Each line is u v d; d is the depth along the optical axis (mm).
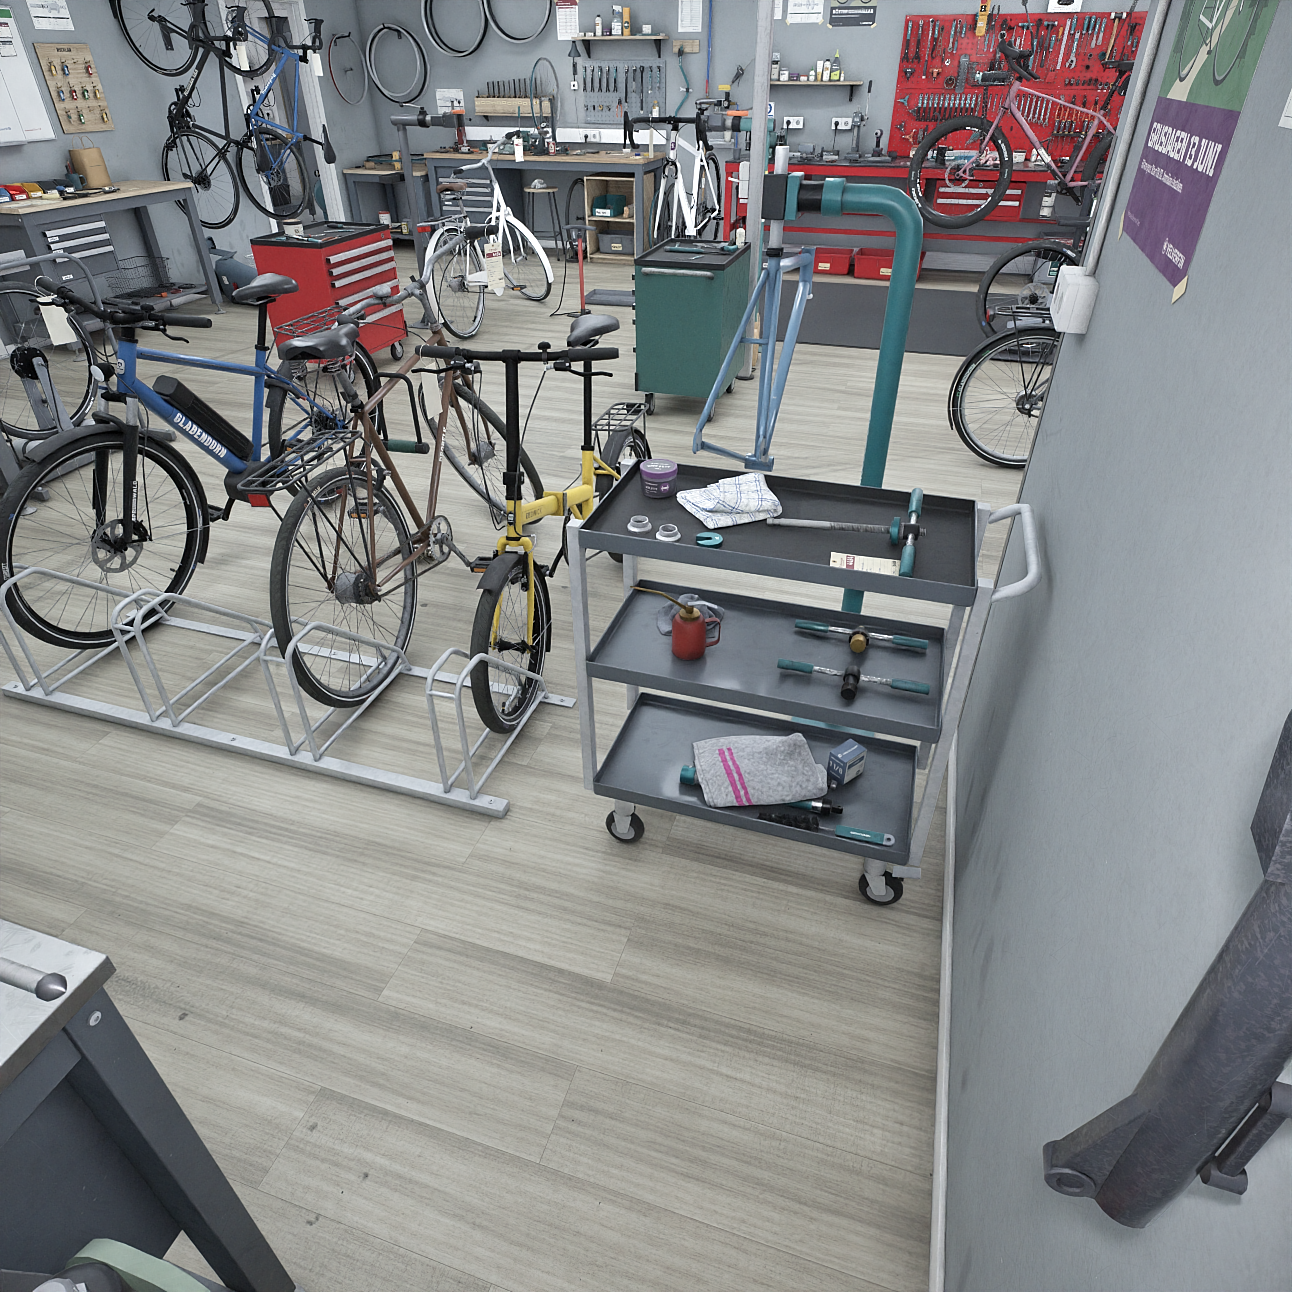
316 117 7878
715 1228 1400
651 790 1964
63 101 5603
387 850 2072
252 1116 1550
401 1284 1337
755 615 1944
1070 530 1336
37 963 803
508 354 2178
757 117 4358
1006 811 1448
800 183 1728
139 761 2338
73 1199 934
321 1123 1540
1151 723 813
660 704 2225
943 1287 1274
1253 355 724
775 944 1850
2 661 2730
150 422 4541
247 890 1973
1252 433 697
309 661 2727
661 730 2140
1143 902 752
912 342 5777
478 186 7999
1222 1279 516
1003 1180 1051
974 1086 1314
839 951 1835
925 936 1866
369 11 8077
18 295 5553
